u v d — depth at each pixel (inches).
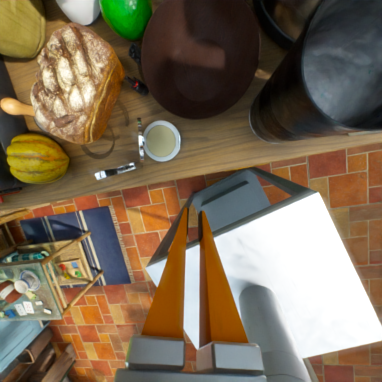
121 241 57.77
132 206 54.40
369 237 45.91
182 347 3.52
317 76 9.46
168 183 51.04
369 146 41.55
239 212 39.60
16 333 60.21
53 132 11.02
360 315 15.39
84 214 57.42
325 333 16.27
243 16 9.72
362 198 44.17
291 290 15.87
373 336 15.63
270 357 10.65
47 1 12.56
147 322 3.81
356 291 14.99
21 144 11.60
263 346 11.36
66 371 70.24
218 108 11.23
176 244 5.57
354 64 7.36
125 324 65.41
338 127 5.02
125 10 9.59
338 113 8.57
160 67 11.63
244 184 38.69
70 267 55.51
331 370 56.24
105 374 73.02
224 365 3.47
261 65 11.43
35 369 67.08
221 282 4.95
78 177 15.23
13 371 65.94
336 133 5.87
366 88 7.14
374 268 47.40
